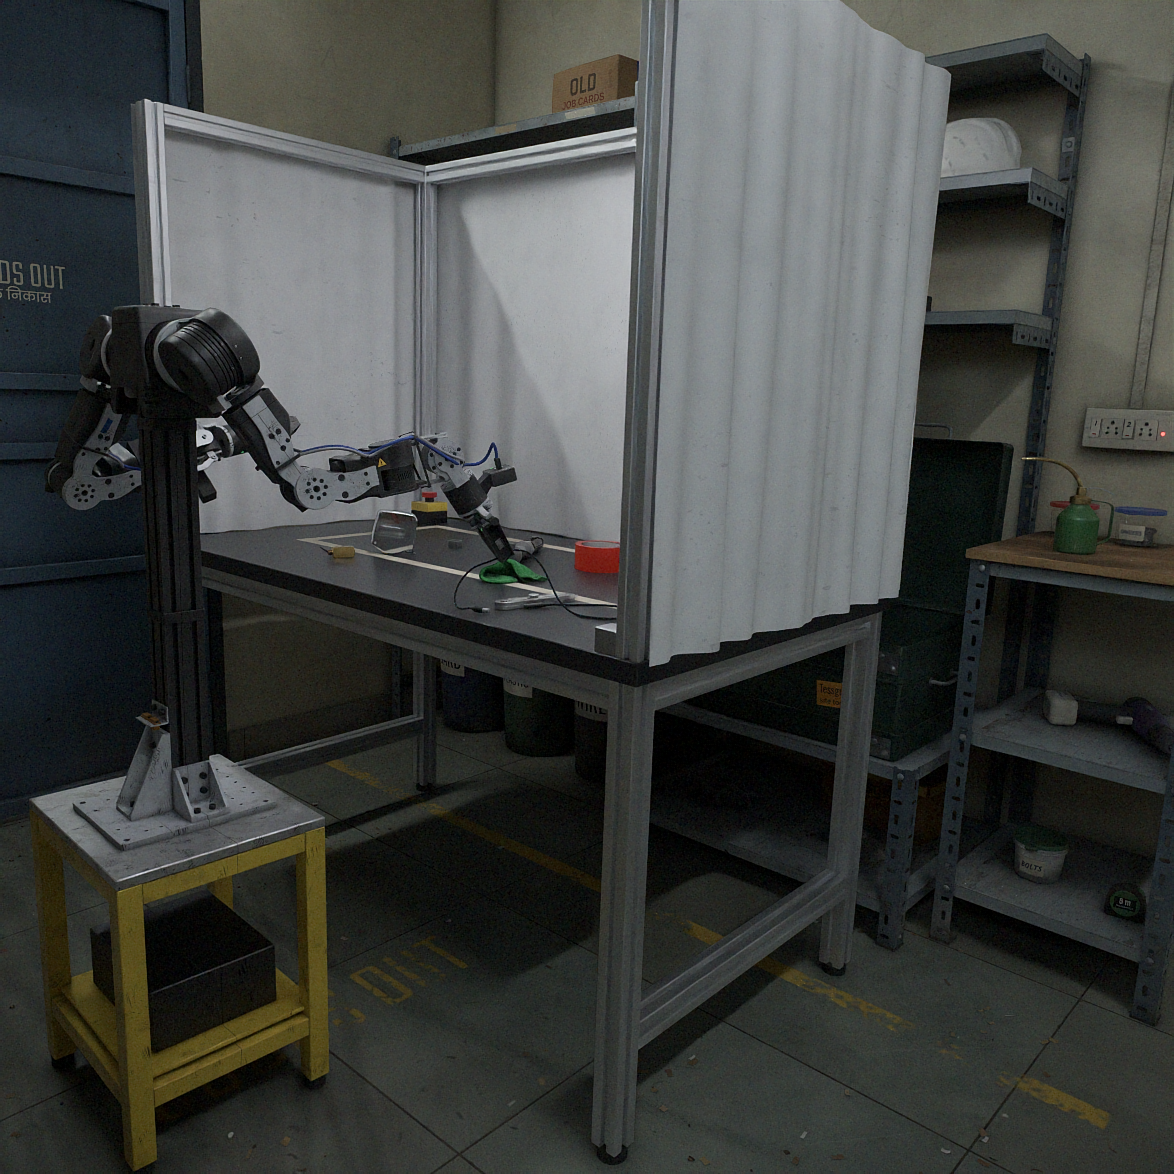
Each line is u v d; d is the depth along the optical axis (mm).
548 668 1463
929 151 1699
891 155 1607
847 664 1916
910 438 1800
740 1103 1651
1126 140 2162
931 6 2402
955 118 2395
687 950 2100
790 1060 1762
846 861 1970
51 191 2467
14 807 2595
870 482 1730
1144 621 2252
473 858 2477
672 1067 1734
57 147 2462
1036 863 2139
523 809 2776
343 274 2509
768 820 2517
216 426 1760
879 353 1685
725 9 1235
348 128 3008
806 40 1377
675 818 2510
